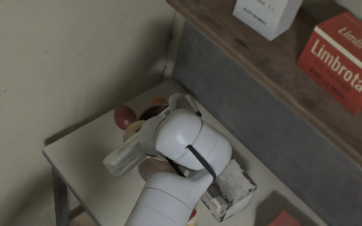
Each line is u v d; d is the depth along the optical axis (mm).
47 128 1292
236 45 866
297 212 1178
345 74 763
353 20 787
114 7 1120
